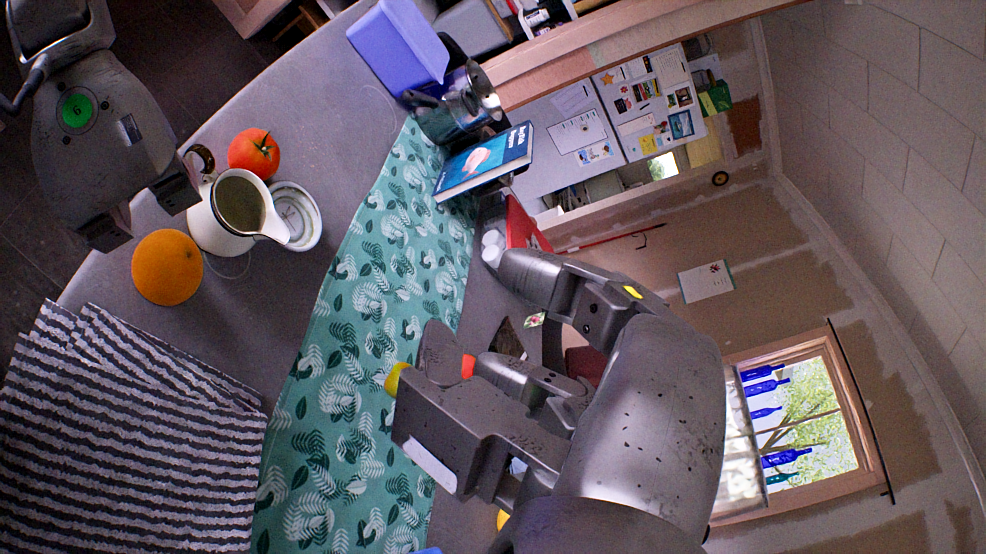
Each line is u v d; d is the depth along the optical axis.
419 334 0.698
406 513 0.532
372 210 0.677
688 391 0.099
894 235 1.738
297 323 0.478
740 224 3.047
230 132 0.445
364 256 0.628
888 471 1.573
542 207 5.045
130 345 0.275
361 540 0.447
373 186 0.696
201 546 0.258
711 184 3.271
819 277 2.445
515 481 0.121
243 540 0.288
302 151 0.559
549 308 0.186
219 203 0.399
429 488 0.593
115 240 0.205
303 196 0.519
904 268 1.729
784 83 2.309
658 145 2.295
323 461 0.445
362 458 0.501
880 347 1.963
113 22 0.921
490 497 0.113
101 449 0.216
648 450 0.087
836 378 2.074
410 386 0.119
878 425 1.739
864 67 1.423
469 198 1.037
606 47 1.595
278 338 0.446
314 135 0.590
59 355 0.208
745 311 2.614
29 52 0.107
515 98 1.802
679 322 0.142
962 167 1.045
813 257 2.550
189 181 0.217
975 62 0.762
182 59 1.208
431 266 0.794
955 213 1.178
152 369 0.289
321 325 0.512
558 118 2.211
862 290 2.217
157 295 0.290
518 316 1.097
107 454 0.219
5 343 0.556
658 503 0.076
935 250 1.401
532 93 1.780
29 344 0.189
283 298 0.469
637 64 1.940
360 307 0.589
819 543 1.576
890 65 1.234
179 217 0.362
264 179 0.450
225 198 0.407
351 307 0.572
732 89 2.622
